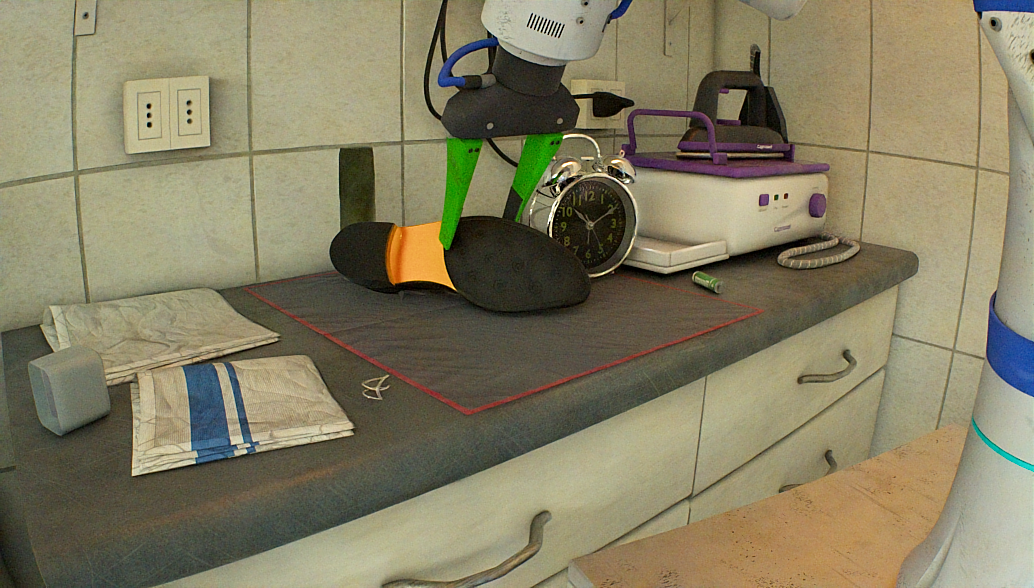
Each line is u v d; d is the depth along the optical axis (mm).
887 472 523
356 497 394
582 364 551
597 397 522
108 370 499
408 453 419
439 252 680
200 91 663
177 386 452
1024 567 281
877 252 1010
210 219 735
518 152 1009
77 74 596
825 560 417
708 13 1245
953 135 961
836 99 1111
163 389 447
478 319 661
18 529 622
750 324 669
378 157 861
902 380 1101
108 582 297
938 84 962
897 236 1072
